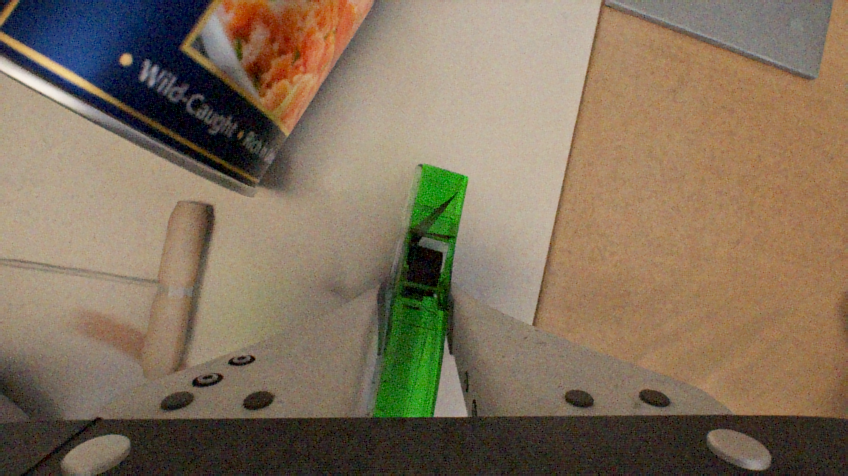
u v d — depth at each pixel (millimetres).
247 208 156
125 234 148
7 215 141
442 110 170
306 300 161
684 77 191
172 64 80
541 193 179
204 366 76
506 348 86
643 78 187
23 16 69
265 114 101
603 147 184
